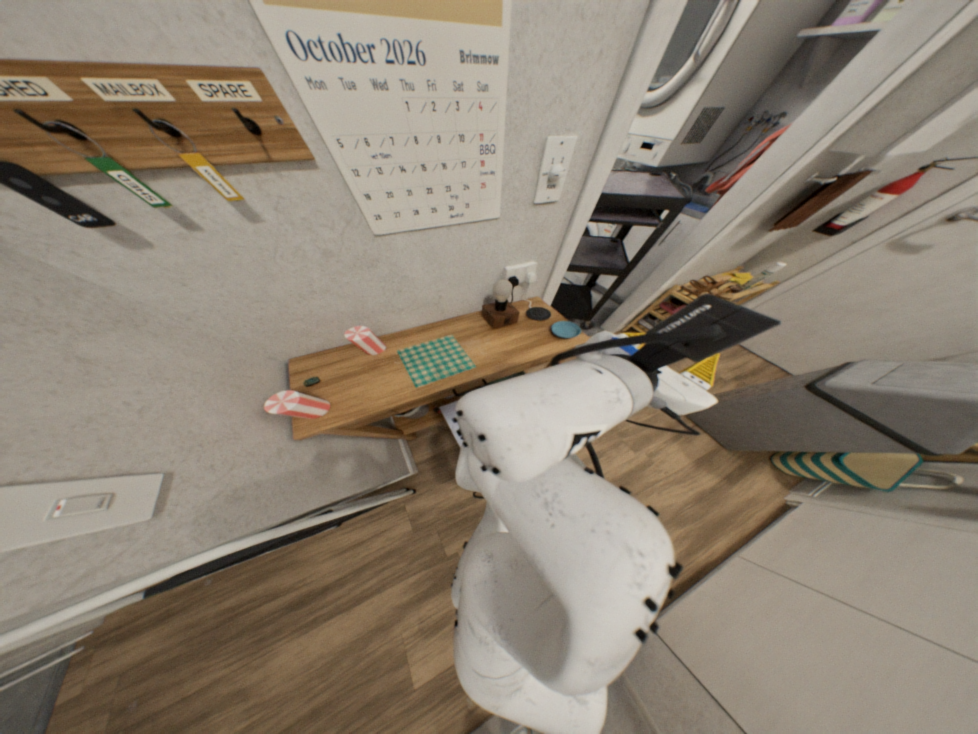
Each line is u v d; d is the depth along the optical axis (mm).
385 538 943
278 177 299
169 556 251
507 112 328
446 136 323
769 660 561
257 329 500
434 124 307
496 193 425
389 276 506
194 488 302
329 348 651
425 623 796
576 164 437
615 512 96
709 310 120
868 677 477
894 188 897
